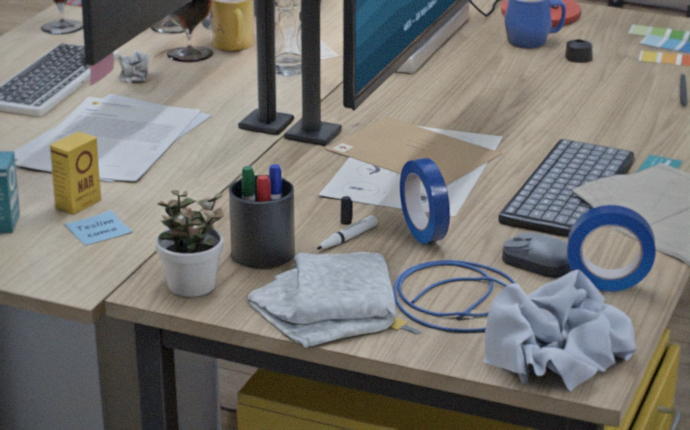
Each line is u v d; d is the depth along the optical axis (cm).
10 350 256.6
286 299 213.6
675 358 237.9
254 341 209.5
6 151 238.5
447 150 258.8
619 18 314.9
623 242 231.4
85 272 227.4
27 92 281.6
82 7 244.6
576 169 249.5
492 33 306.8
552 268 221.5
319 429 222.0
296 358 211.3
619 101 277.6
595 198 239.5
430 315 213.1
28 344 254.5
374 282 214.8
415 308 214.3
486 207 241.3
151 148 264.1
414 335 208.6
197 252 216.9
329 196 243.7
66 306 219.5
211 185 252.4
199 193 249.9
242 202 220.4
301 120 266.9
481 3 322.0
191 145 265.8
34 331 252.8
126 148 264.2
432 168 226.1
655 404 227.2
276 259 224.1
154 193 249.9
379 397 224.0
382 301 209.5
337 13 322.3
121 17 253.7
